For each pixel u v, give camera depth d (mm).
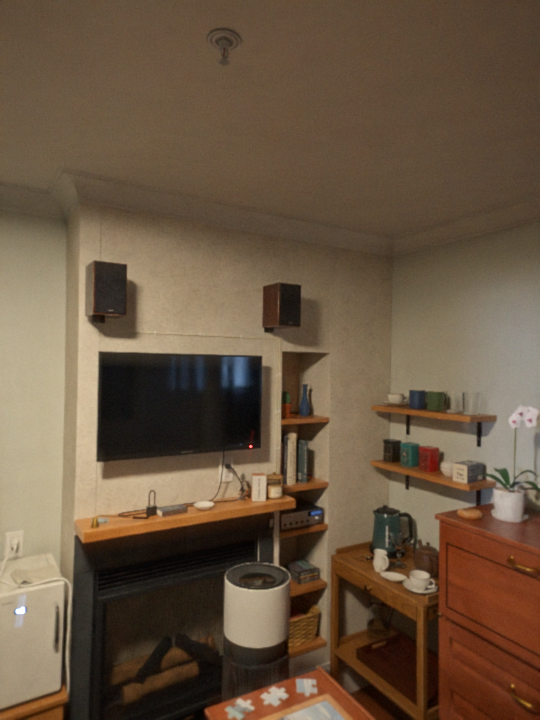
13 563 2066
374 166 1809
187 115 1464
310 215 2403
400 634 2633
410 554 2621
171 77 1276
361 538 2765
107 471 2055
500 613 1813
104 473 2049
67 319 2208
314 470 2749
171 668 2297
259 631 1725
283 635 1771
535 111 1425
